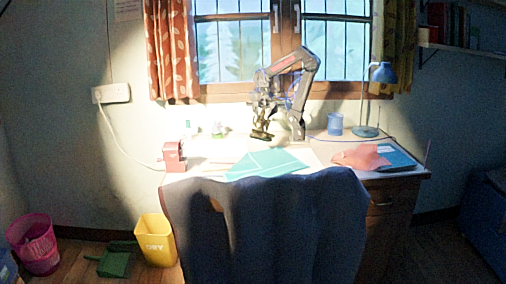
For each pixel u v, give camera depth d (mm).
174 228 742
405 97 1540
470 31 1286
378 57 1360
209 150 1350
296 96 1333
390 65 1261
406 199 1134
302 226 736
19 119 1485
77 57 1389
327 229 786
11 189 1543
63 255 1643
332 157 1242
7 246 1400
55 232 1790
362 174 1093
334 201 732
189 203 699
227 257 826
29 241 1551
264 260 780
